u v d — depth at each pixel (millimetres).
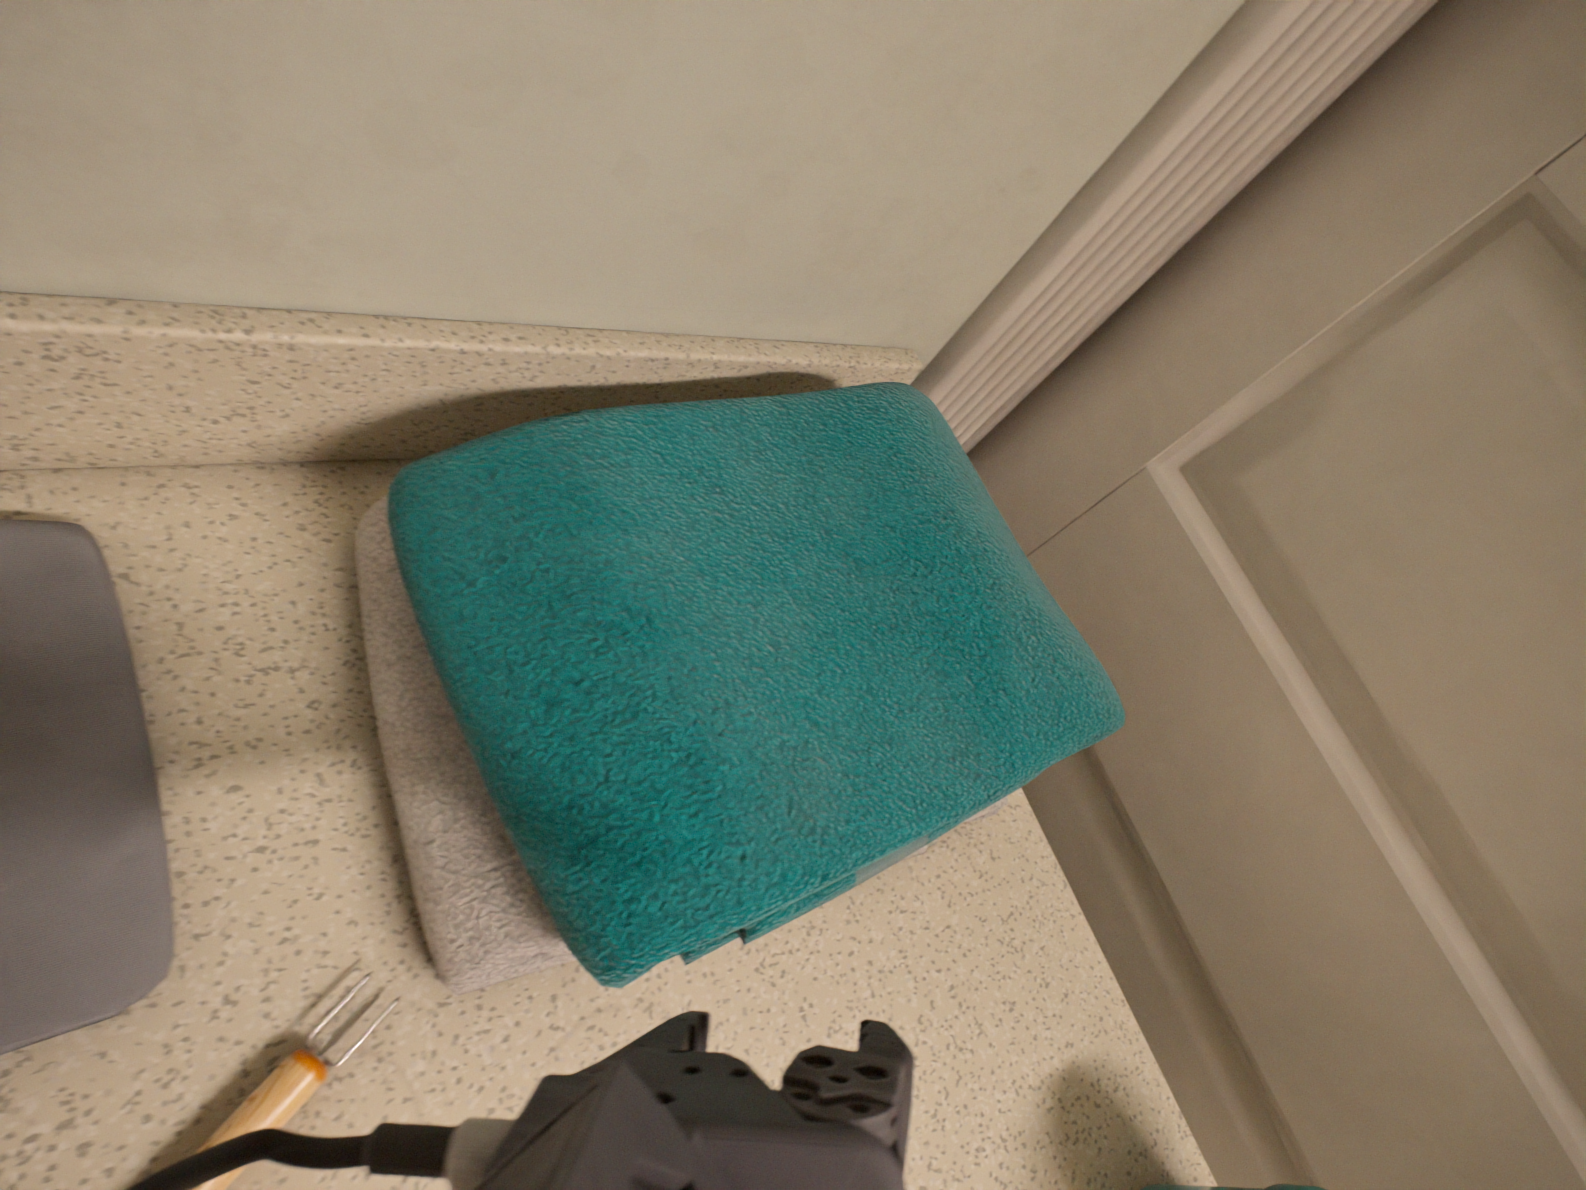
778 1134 129
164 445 387
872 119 400
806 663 363
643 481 365
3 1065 281
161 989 309
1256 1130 619
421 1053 336
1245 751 587
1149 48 426
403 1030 337
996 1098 444
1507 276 452
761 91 364
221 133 297
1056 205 511
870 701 369
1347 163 499
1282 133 501
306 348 368
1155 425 613
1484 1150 500
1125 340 624
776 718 340
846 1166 127
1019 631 414
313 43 283
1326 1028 564
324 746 374
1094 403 650
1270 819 578
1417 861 518
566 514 343
